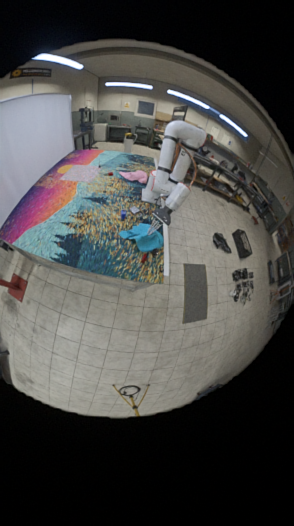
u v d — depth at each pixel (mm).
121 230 737
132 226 760
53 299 1063
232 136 2319
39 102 480
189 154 509
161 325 965
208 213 2054
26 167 814
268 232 2080
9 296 935
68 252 629
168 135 461
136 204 878
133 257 641
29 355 504
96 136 4013
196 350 667
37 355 552
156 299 1153
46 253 610
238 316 797
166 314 1043
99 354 740
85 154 1431
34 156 861
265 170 1779
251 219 2274
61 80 840
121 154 1467
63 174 1095
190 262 1427
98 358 704
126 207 853
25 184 877
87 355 715
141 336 895
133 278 573
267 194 2034
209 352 571
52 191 926
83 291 1168
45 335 775
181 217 1899
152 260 635
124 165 1251
